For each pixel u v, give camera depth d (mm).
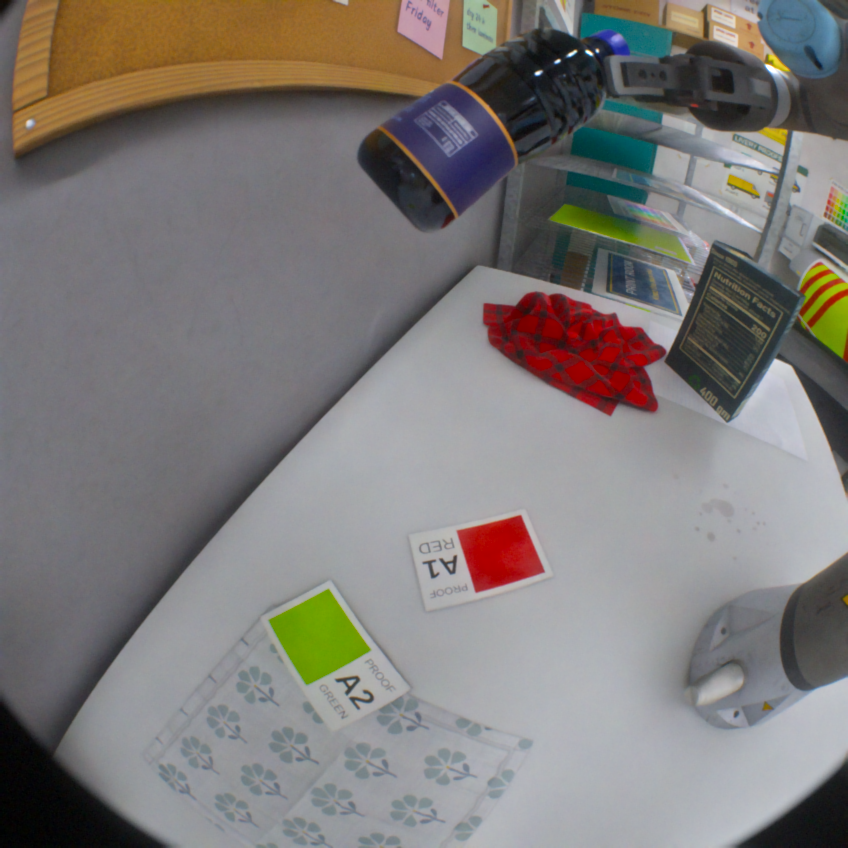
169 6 66
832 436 588
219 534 223
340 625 183
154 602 165
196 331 190
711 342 364
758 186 2107
